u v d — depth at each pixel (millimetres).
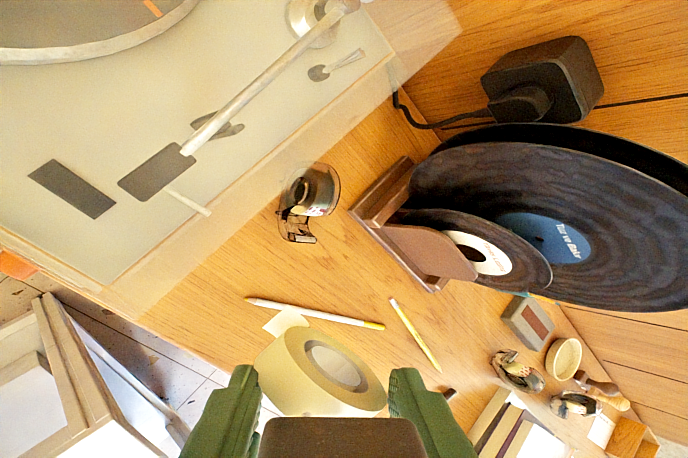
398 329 583
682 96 371
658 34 340
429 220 476
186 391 1237
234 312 443
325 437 87
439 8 421
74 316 1053
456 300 648
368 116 513
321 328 509
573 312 825
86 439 424
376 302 555
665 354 777
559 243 433
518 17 388
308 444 85
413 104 553
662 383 889
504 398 720
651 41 347
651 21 335
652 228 348
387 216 503
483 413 716
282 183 458
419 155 569
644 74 372
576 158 327
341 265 515
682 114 385
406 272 580
